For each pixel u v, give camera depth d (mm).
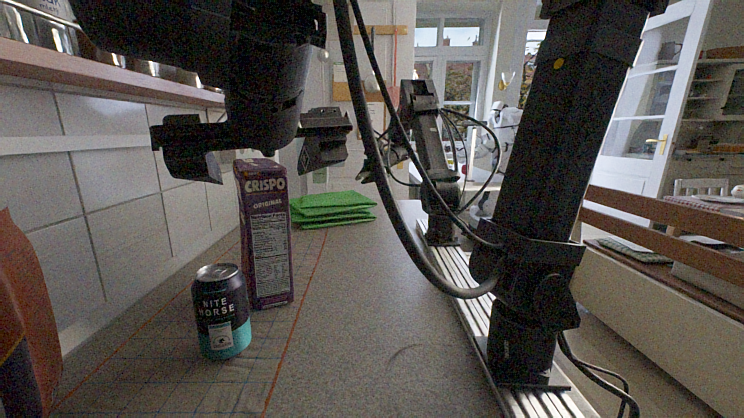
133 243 479
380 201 1145
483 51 3741
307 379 328
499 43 3493
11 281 226
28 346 237
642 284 1535
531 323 285
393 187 1979
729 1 3372
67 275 374
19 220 323
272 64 172
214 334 336
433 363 349
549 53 250
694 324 1302
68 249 375
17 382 235
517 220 262
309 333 401
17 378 235
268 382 323
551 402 278
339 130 297
